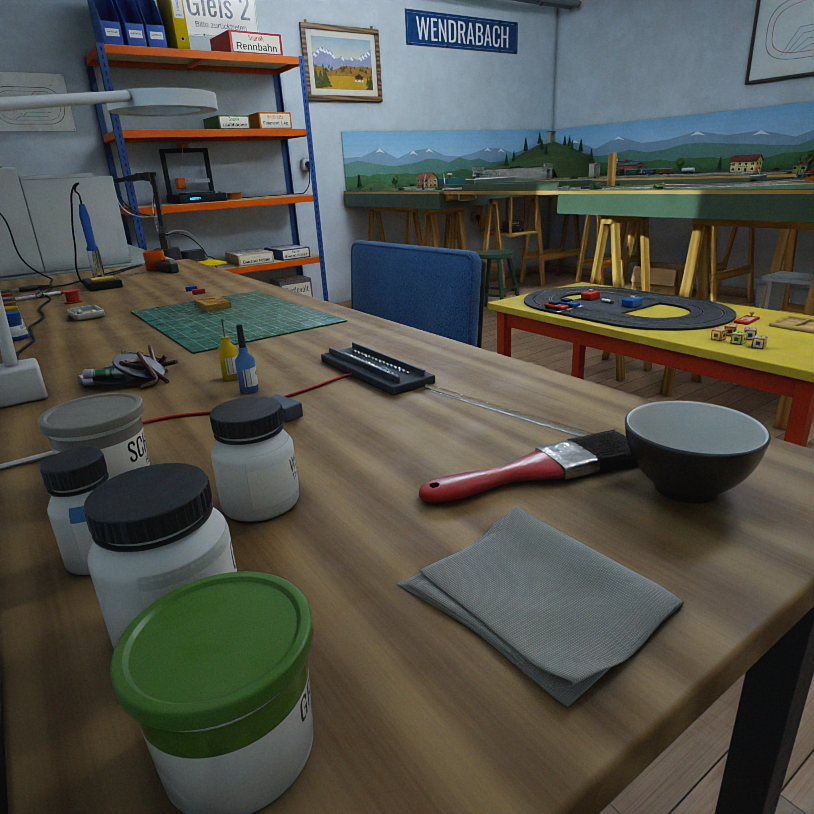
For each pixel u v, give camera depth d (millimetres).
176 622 277
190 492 337
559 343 3625
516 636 348
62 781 284
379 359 843
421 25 4530
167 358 957
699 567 408
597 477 530
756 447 476
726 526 451
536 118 5460
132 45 3169
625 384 2911
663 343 1879
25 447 654
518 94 5261
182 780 251
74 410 548
